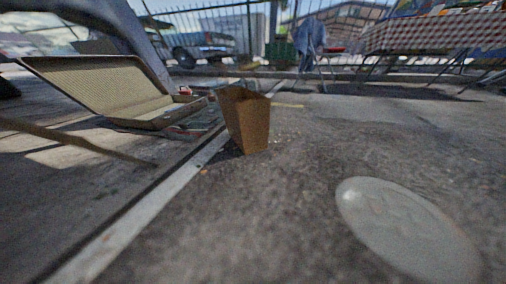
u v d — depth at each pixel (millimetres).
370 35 1142
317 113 926
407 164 487
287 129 731
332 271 249
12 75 3548
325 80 2134
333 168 475
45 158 546
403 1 1306
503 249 273
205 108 1041
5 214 350
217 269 253
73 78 670
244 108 369
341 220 325
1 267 261
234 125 465
